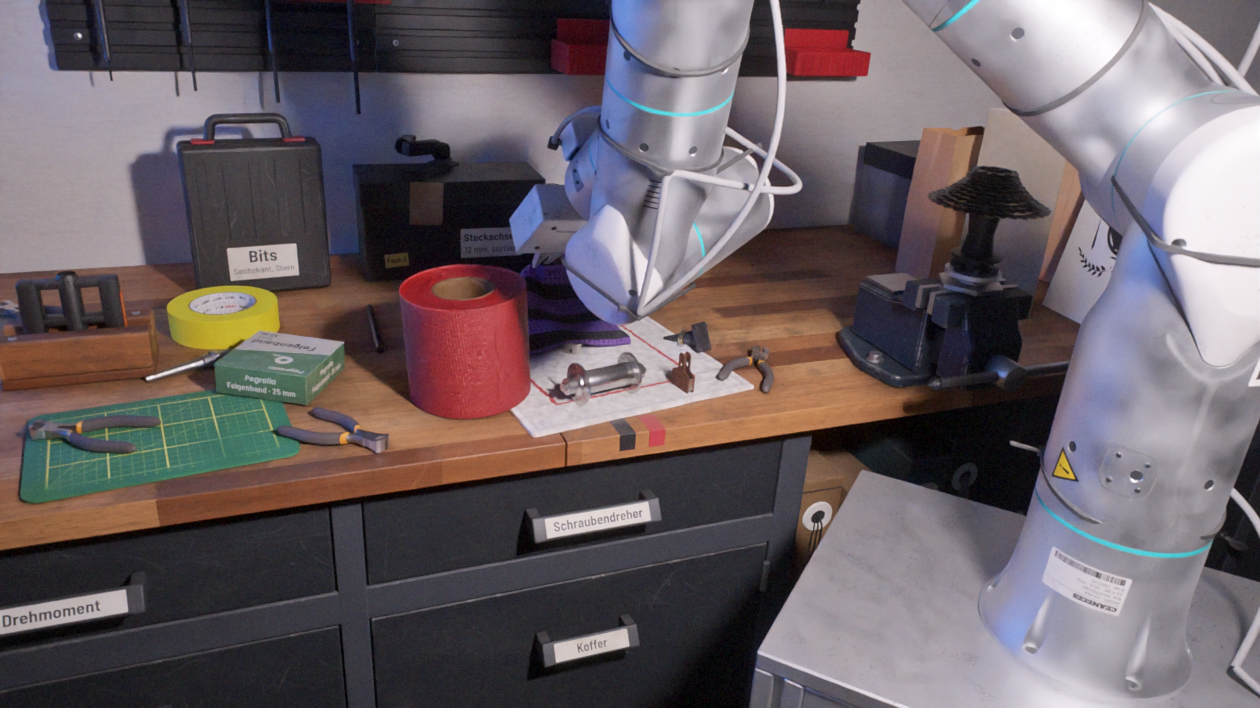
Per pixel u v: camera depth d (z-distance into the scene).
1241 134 0.534
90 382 1.039
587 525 1.028
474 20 1.425
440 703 1.103
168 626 0.931
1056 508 0.692
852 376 1.175
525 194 1.406
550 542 1.065
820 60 1.589
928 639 0.741
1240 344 0.583
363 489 0.913
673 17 0.648
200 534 0.904
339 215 1.500
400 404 1.036
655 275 0.831
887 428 1.334
